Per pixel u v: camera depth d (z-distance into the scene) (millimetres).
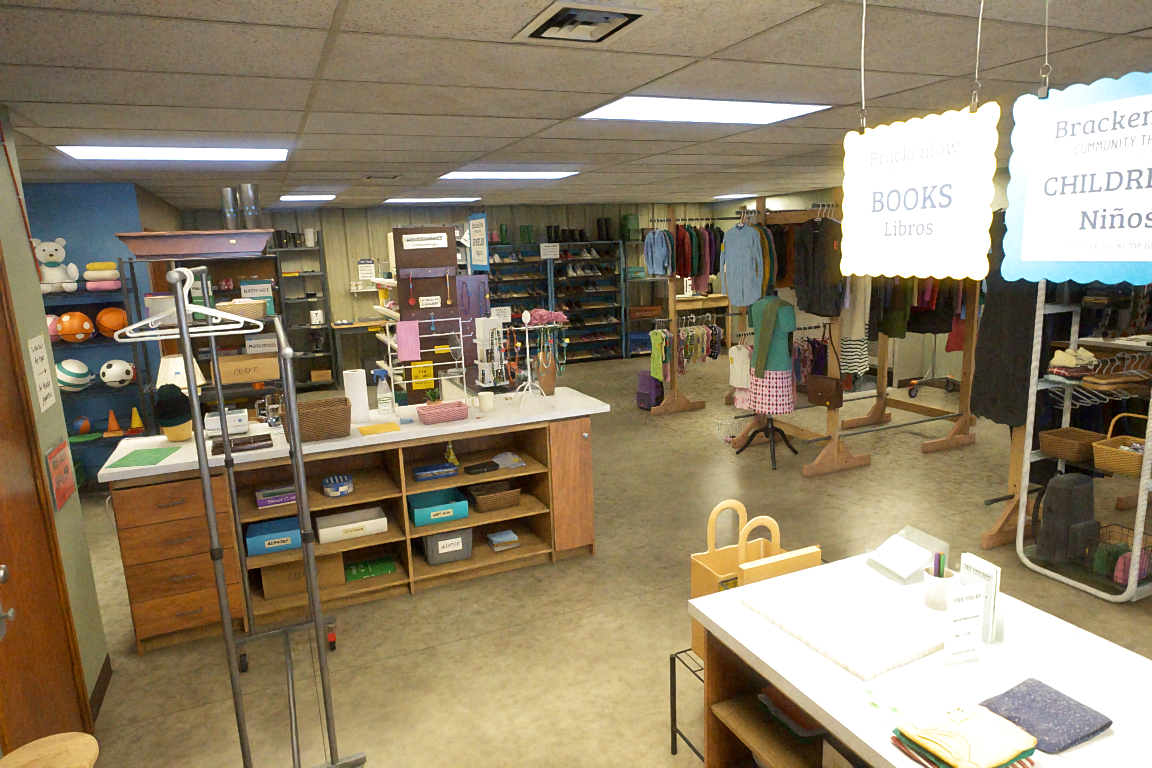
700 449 6392
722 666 2030
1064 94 1406
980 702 1499
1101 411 4286
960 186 1634
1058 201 1439
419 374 7100
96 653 3089
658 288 11944
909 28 2202
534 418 3968
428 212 10371
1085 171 1386
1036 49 2525
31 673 2343
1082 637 1746
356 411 3914
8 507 2322
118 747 2770
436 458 4380
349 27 1976
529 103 3130
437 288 7032
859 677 1617
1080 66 2825
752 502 5066
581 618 3589
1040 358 3875
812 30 2184
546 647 3343
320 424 3574
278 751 2713
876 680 1610
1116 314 3984
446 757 2645
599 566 4158
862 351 5432
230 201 4810
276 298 7882
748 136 4420
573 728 2776
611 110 3401
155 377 5925
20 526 2404
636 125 3838
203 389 5639
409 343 4090
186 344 2026
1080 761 1343
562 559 4270
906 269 1797
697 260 7442
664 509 5000
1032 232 1494
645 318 11531
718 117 3717
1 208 2595
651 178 7130
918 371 8653
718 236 7504
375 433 3687
